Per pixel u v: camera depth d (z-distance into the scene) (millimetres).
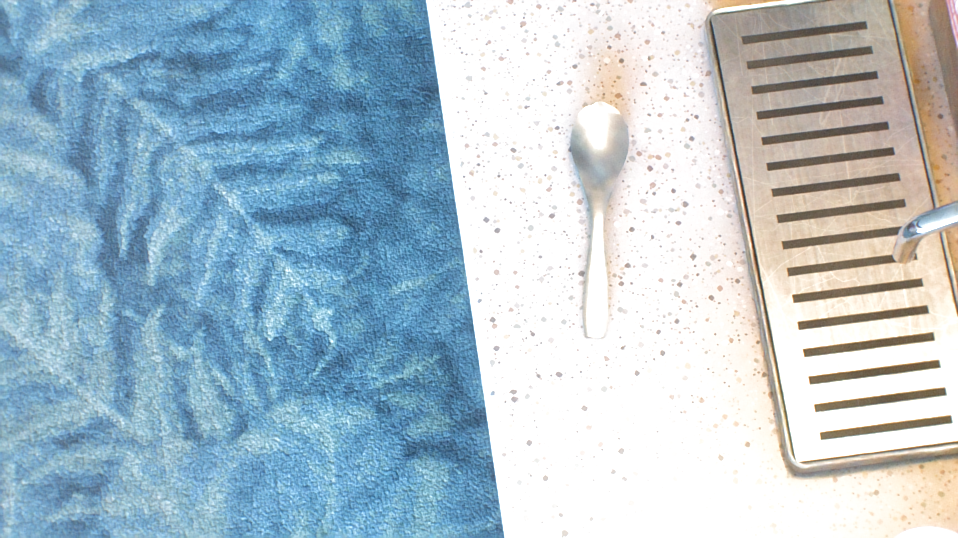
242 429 2437
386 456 2428
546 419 1474
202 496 2413
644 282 1505
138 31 2593
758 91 1538
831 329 1482
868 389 1468
